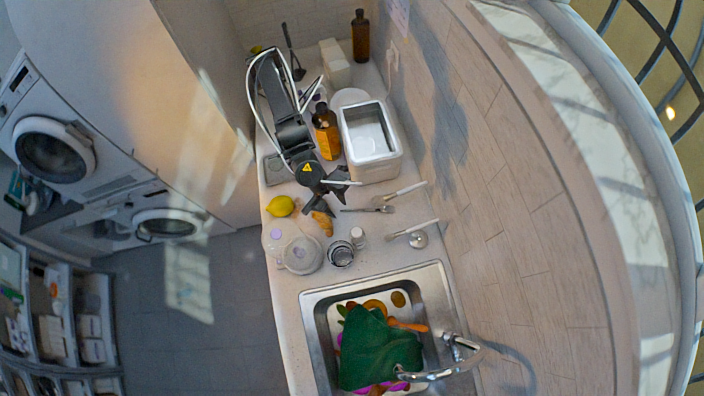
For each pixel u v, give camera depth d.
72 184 0.818
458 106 0.571
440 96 0.651
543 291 0.381
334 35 1.305
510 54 0.334
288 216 0.955
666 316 0.156
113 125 0.706
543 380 0.371
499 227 0.508
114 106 0.644
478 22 0.408
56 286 1.103
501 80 0.393
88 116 0.626
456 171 0.669
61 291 1.138
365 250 0.892
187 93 0.713
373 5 0.996
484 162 0.520
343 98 1.129
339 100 1.119
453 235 0.781
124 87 0.604
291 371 0.743
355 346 0.851
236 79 1.044
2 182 0.832
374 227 0.922
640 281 0.186
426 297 0.815
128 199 1.057
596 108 0.279
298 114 0.574
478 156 0.539
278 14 1.118
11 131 0.449
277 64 0.674
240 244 1.843
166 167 0.999
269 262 0.892
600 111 0.277
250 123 1.155
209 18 0.794
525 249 0.426
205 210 1.468
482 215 0.575
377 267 0.867
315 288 0.847
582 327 0.282
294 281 0.863
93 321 1.416
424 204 0.944
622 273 0.204
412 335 0.867
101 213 1.165
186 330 1.598
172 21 0.534
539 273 0.390
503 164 0.452
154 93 0.667
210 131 0.893
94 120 0.651
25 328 0.629
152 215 1.269
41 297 1.084
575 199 0.297
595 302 0.258
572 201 0.302
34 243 1.165
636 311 0.175
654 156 0.225
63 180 0.777
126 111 0.681
